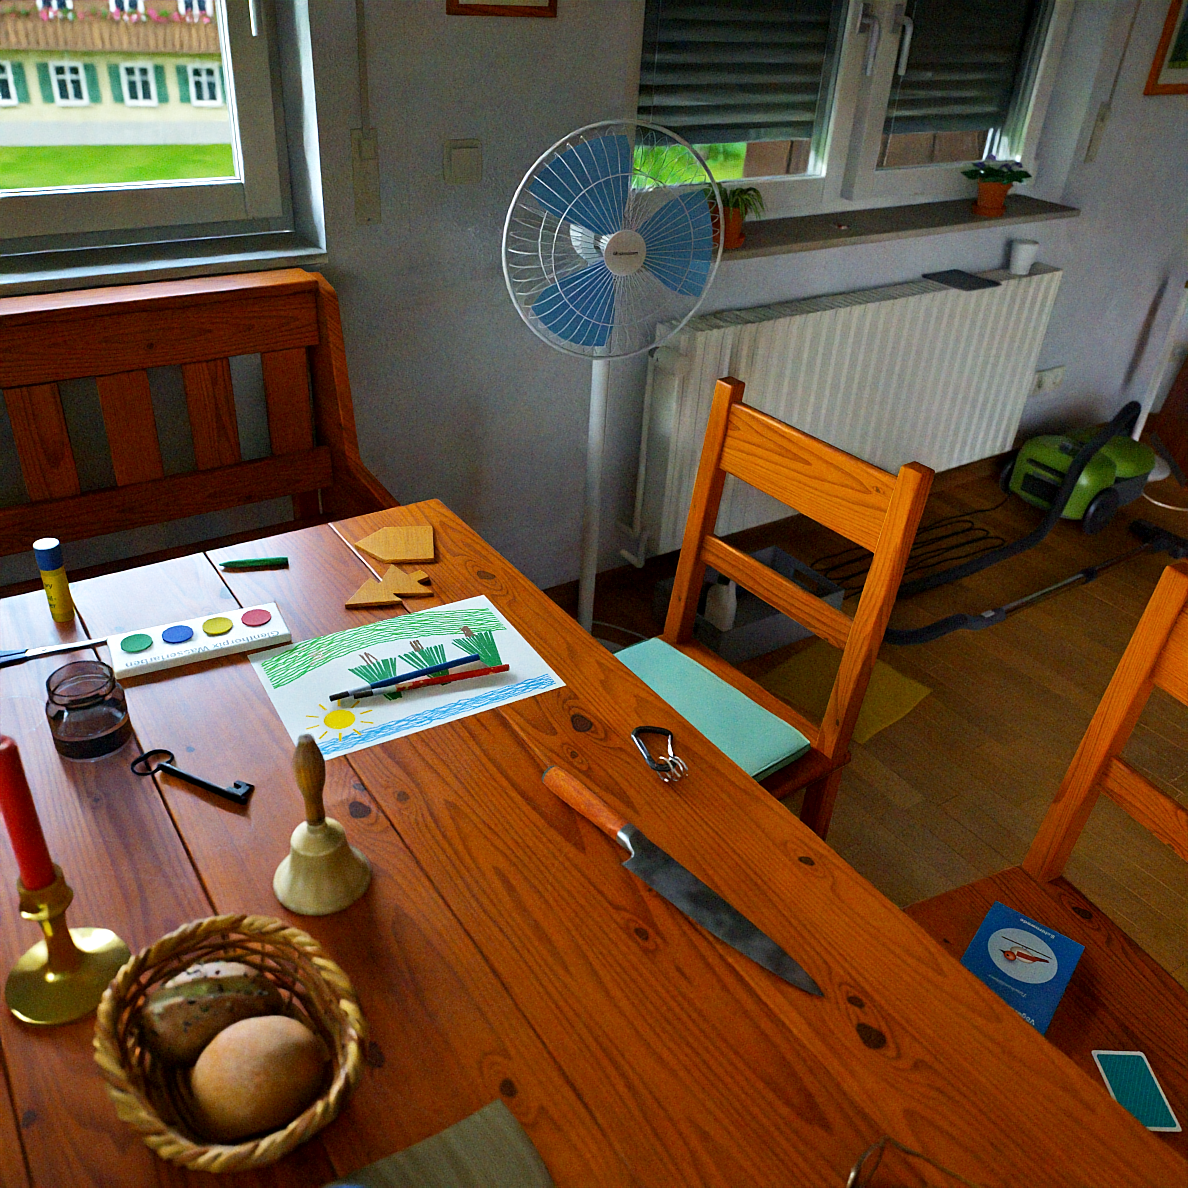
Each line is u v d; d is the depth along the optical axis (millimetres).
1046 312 3075
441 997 826
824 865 970
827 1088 779
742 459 1586
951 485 3437
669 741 1094
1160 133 3204
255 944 859
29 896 753
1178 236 3535
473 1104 753
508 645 1239
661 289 2402
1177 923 1906
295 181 1962
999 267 3066
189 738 1067
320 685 1153
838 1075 789
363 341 2048
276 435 1936
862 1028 825
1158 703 2479
